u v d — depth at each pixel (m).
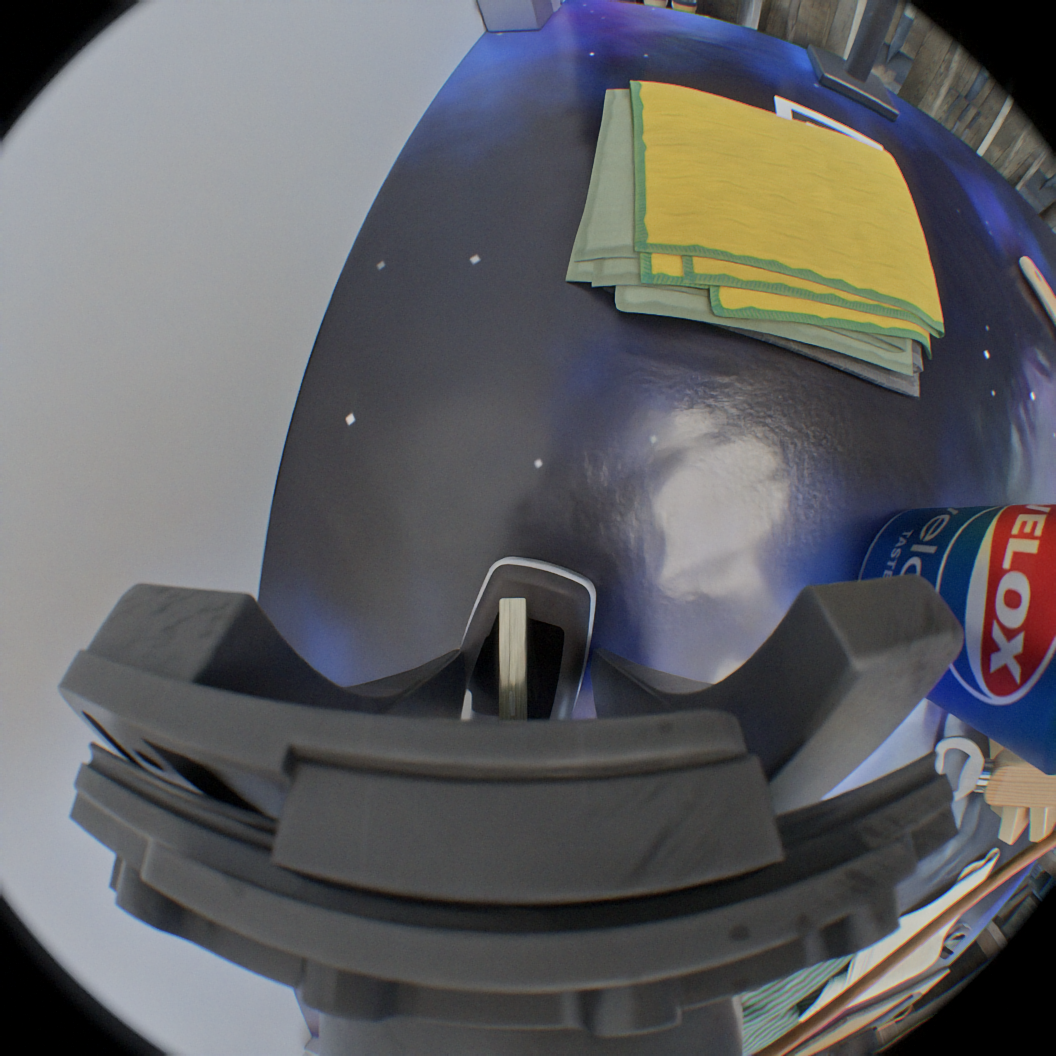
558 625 0.138
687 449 0.144
